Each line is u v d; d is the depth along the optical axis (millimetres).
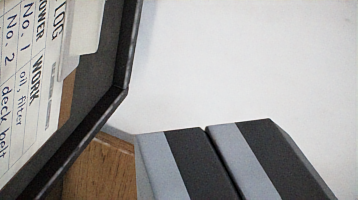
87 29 562
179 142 76
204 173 70
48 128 596
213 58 755
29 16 484
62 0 526
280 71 733
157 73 794
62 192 912
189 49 761
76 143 668
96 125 692
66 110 626
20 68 502
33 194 613
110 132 869
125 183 860
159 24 758
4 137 520
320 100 734
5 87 490
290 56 720
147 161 72
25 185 612
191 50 760
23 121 541
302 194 66
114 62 717
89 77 663
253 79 751
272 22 706
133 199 870
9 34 467
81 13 550
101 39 655
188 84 786
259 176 69
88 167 869
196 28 743
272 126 78
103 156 849
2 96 491
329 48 699
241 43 733
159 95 810
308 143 769
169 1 738
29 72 518
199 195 66
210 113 796
